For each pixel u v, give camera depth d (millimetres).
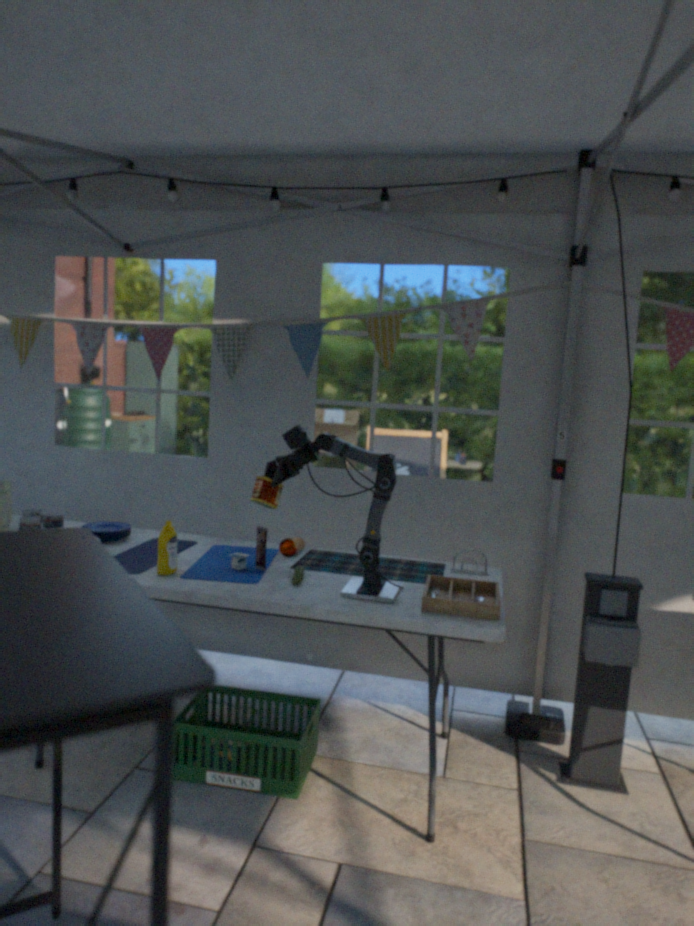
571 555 2986
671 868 2196
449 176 2924
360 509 3167
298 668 3533
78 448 3406
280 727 2933
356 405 3118
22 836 2170
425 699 3268
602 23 2114
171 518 3366
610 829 2375
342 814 2372
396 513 3132
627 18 2086
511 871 2141
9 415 3484
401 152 2938
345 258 3062
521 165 2859
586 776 2636
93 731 903
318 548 2978
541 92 2431
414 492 3099
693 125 2528
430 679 2327
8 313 3339
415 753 2788
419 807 2437
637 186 2780
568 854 2233
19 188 3273
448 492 3055
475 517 3052
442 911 1961
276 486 2298
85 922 1851
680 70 1327
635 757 2856
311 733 2599
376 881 2065
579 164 2746
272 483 2277
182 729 2485
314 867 2108
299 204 3069
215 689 2803
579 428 2921
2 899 1913
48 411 3437
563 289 2882
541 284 2898
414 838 2270
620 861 2215
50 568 1425
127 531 2934
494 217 2910
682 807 2527
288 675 3444
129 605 1232
